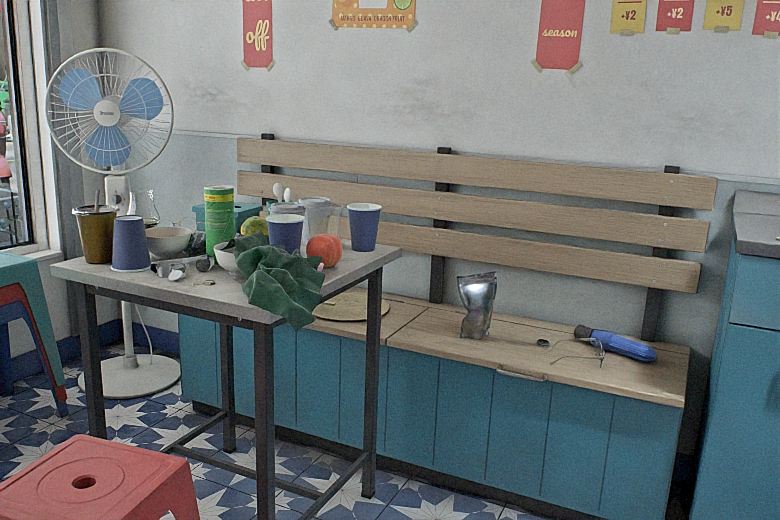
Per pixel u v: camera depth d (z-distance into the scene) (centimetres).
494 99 205.5
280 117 240.0
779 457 151.6
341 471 205.8
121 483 119.7
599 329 206.5
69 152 255.1
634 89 187.7
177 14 249.8
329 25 223.9
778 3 168.2
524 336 198.3
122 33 263.2
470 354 183.5
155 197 273.8
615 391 166.8
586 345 192.9
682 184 182.4
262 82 240.1
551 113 199.0
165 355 286.1
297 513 184.8
